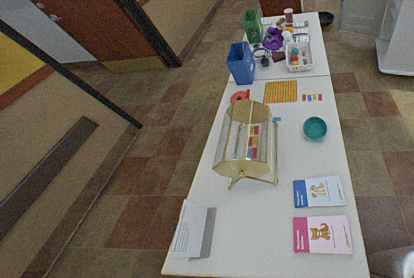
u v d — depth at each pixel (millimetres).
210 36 3271
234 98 1202
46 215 1271
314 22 1811
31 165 1223
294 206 766
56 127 1357
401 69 1978
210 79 2449
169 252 711
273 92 1226
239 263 665
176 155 1738
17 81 1193
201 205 811
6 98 1136
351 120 1770
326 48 2613
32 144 1234
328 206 752
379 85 2028
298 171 860
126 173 1674
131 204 1485
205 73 2551
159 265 1204
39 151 1263
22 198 1158
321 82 1238
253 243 699
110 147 1705
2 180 1105
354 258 638
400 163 1454
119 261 1243
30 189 1194
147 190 1546
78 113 1491
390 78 2079
